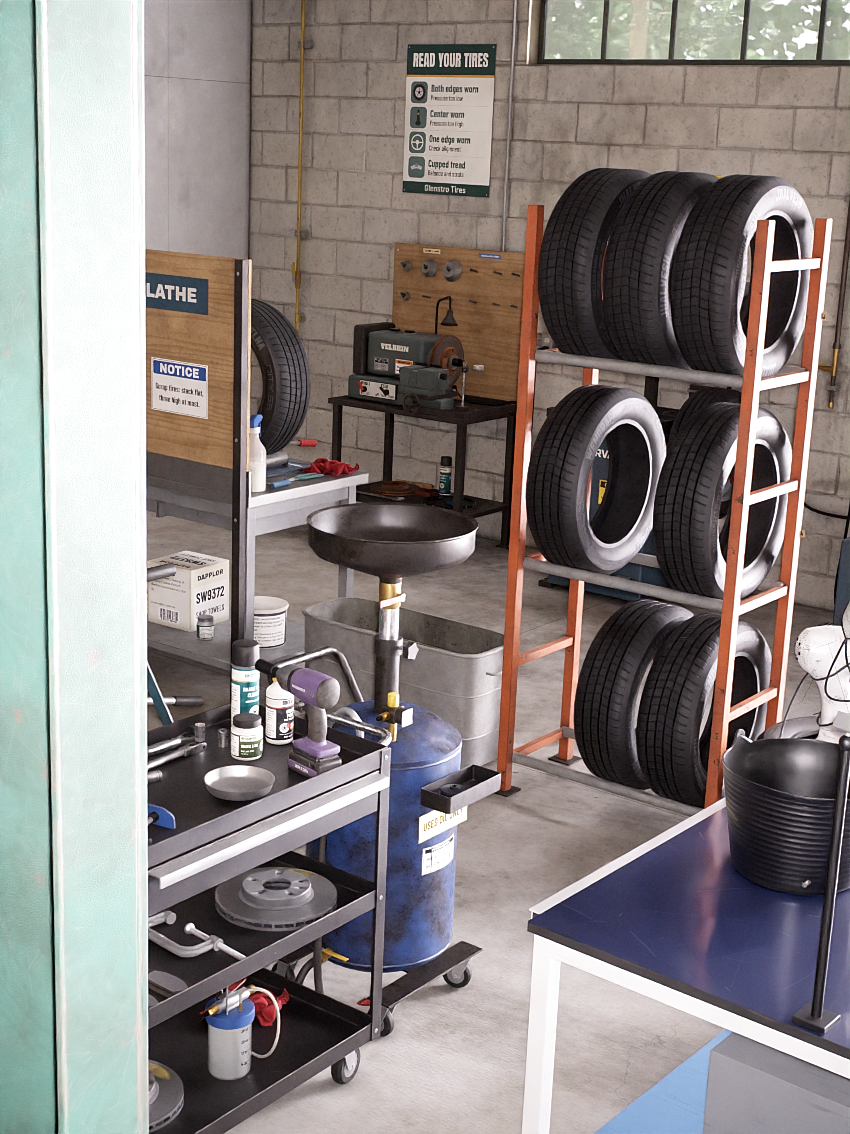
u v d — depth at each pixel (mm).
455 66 8855
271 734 3739
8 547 942
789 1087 3019
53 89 773
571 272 4999
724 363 4847
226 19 9532
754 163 7907
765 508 5412
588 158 8462
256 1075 3655
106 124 803
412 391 8642
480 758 5875
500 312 8911
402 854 4003
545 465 5200
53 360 804
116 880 908
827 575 8064
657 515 4968
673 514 4940
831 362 7848
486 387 9059
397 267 9289
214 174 9688
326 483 6352
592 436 5173
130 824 909
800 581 8156
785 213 4938
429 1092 3852
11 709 968
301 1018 3899
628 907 3127
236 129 9762
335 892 3740
